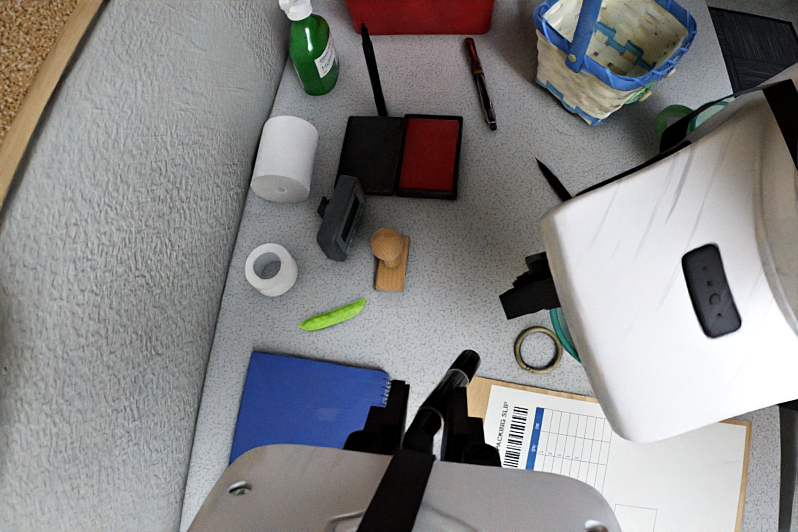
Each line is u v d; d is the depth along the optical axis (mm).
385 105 631
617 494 442
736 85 1633
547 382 492
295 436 487
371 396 494
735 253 101
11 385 271
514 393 488
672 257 105
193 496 485
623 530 429
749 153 98
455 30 652
